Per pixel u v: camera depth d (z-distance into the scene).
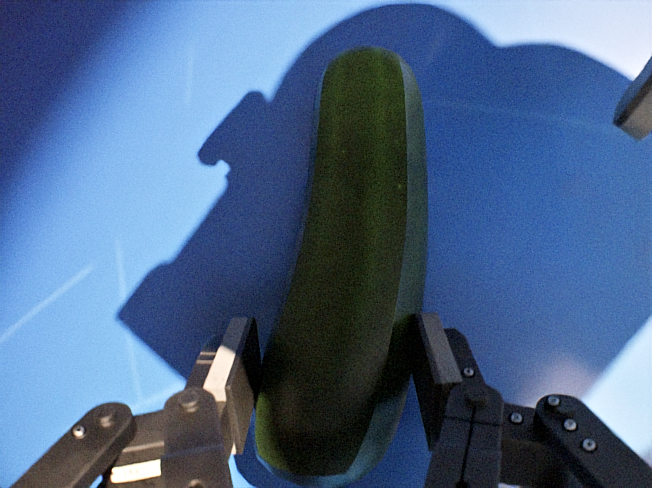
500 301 0.170
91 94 0.233
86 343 0.204
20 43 0.258
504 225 0.175
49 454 0.087
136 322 0.201
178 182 0.209
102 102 0.230
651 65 0.084
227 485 0.075
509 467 0.097
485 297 0.171
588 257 0.165
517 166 0.178
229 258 0.197
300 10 0.214
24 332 0.214
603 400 0.154
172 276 0.201
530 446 0.093
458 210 0.180
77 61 0.241
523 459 0.095
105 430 0.095
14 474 0.201
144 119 0.221
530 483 0.096
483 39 0.191
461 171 0.182
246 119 0.208
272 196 0.198
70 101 0.236
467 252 0.176
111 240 0.212
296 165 0.198
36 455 0.200
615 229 0.165
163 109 0.220
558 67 0.181
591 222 0.167
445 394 0.109
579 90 0.178
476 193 0.179
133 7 0.240
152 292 0.202
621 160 0.169
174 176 0.211
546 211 0.172
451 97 0.189
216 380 0.113
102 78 0.234
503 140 0.181
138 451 0.097
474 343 0.169
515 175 0.177
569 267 0.166
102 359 0.201
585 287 0.163
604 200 0.168
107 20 0.242
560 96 0.179
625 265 0.161
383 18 0.203
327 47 0.206
